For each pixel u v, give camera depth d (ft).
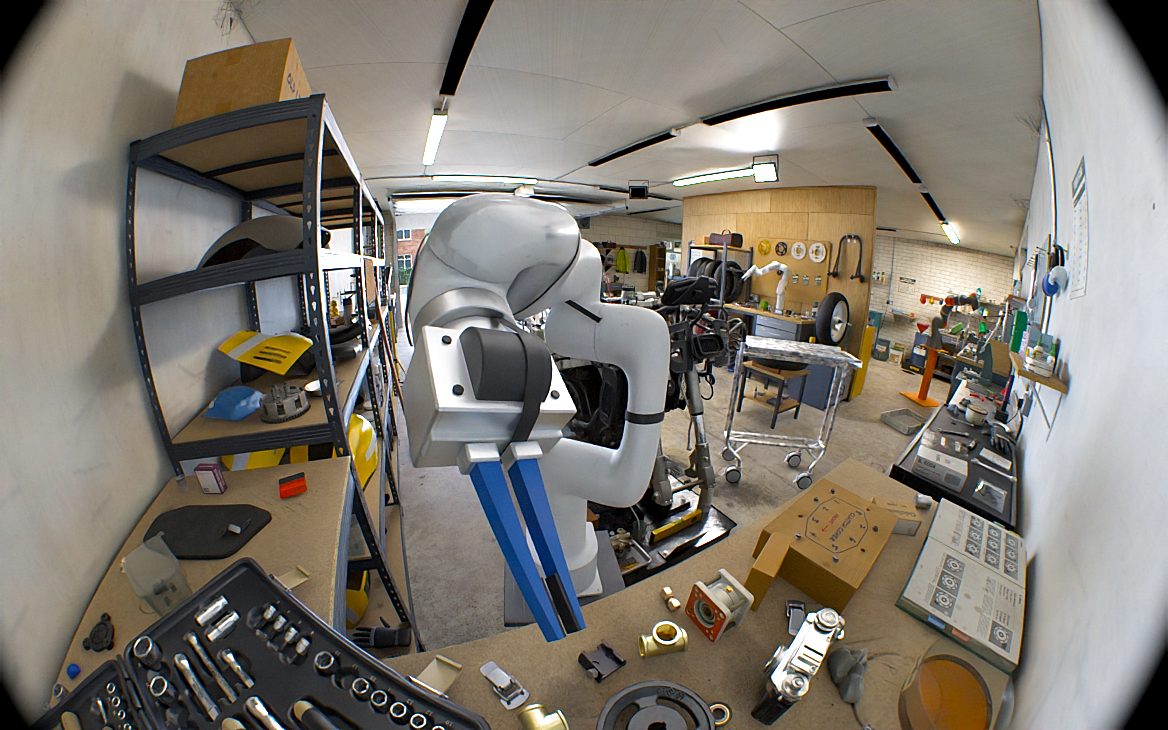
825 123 5.853
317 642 1.002
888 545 1.596
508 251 0.774
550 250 0.904
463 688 1.043
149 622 0.684
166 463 1.823
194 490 1.777
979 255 11.795
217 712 0.497
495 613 4.253
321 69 3.874
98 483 0.908
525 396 0.639
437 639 3.720
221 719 0.480
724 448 8.196
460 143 9.660
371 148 8.778
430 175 13.355
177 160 1.638
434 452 0.603
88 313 0.915
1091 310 0.790
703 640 1.272
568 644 1.292
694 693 0.943
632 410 1.450
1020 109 1.637
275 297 5.185
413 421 0.654
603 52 4.714
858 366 5.952
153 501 1.517
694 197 17.571
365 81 4.789
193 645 0.701
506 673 1.136
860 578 1.217
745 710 0.911
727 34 3.647
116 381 1.258
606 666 1.157
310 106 1.763
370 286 5.720
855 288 10.768
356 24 2.991
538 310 1.188
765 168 9.265
